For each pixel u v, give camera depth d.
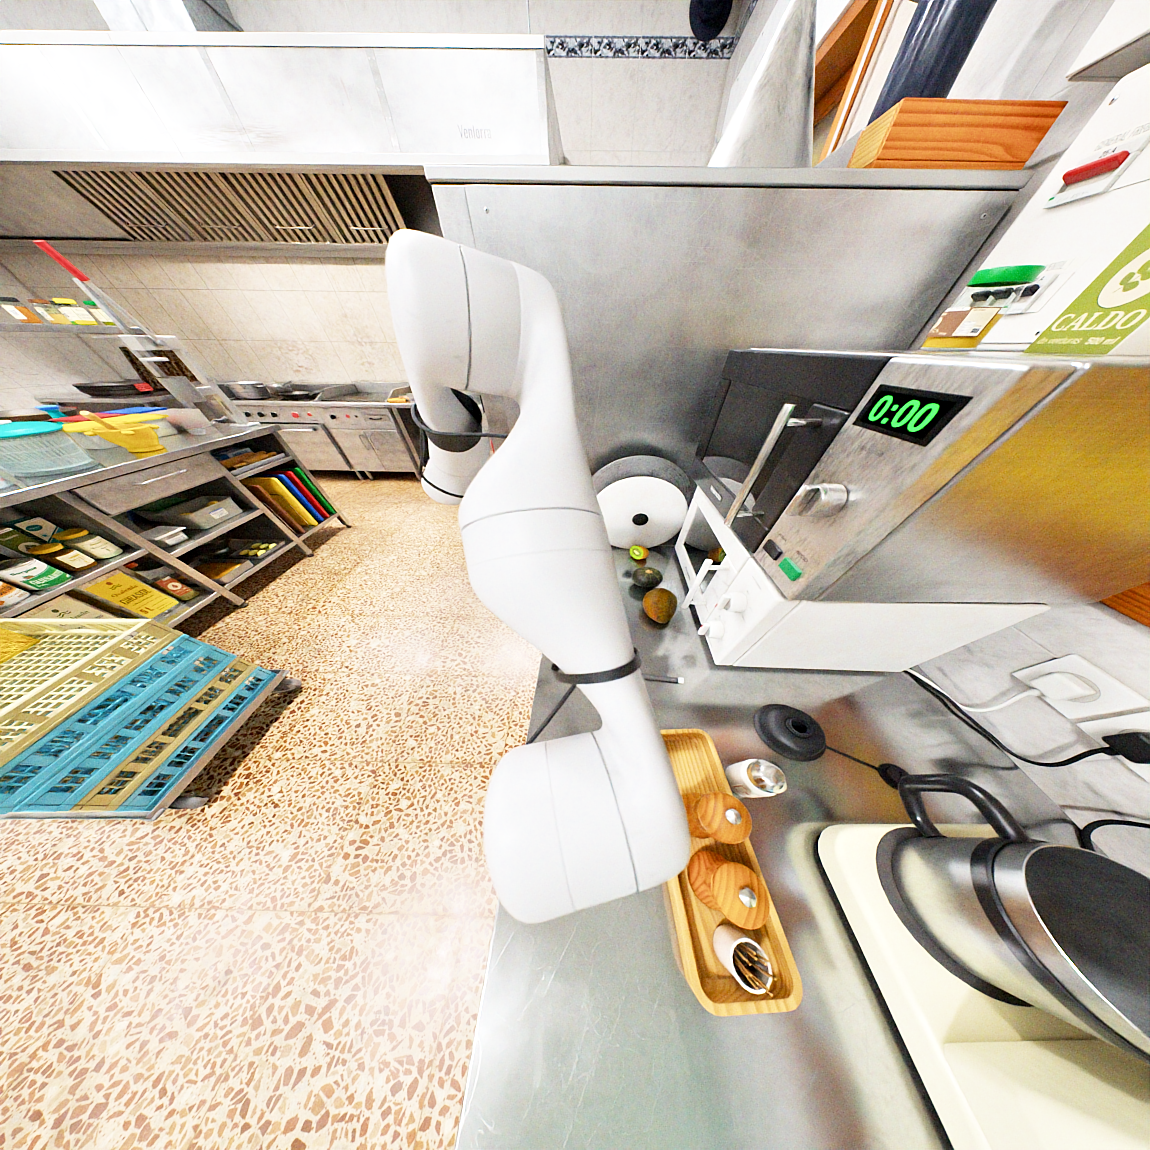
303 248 2.211
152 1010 0.669
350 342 2.736
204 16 1.462
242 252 2.244
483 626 1.579
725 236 0.512
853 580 0.320
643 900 0.329
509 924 0.314
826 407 0.302
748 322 0.601
